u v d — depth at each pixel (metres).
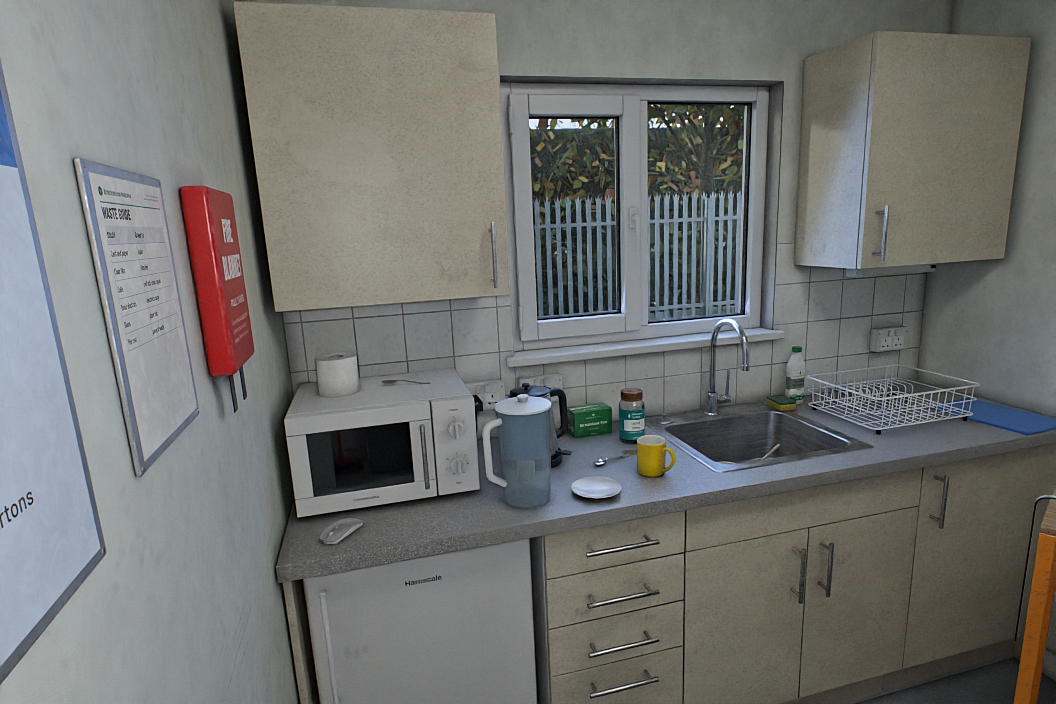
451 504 1.526
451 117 1.481
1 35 0.461
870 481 1.719
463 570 1.473
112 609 0.545
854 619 1.811
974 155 1.922
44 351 0.463
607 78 1.888
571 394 2.054
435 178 1.500
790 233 2.157
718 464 1.693
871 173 1.833
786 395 2.203
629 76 1.891
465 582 1.481
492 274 1.586
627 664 1.619
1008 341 2.077
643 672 1.638
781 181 2.106
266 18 1.338
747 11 1.952
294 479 1.439
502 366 1.969
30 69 0.498
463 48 1.458
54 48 0.543
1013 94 1.915
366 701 1.474
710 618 1.663
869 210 1.858
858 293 2.287
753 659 1.735
